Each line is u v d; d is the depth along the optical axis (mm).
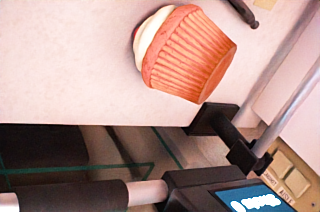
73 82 329
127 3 303
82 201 254
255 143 414
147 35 290
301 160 486
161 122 426
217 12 358
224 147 593
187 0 331
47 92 322
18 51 283
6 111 313
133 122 403
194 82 284
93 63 326
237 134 434
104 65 333
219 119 450
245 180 348
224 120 448
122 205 275
